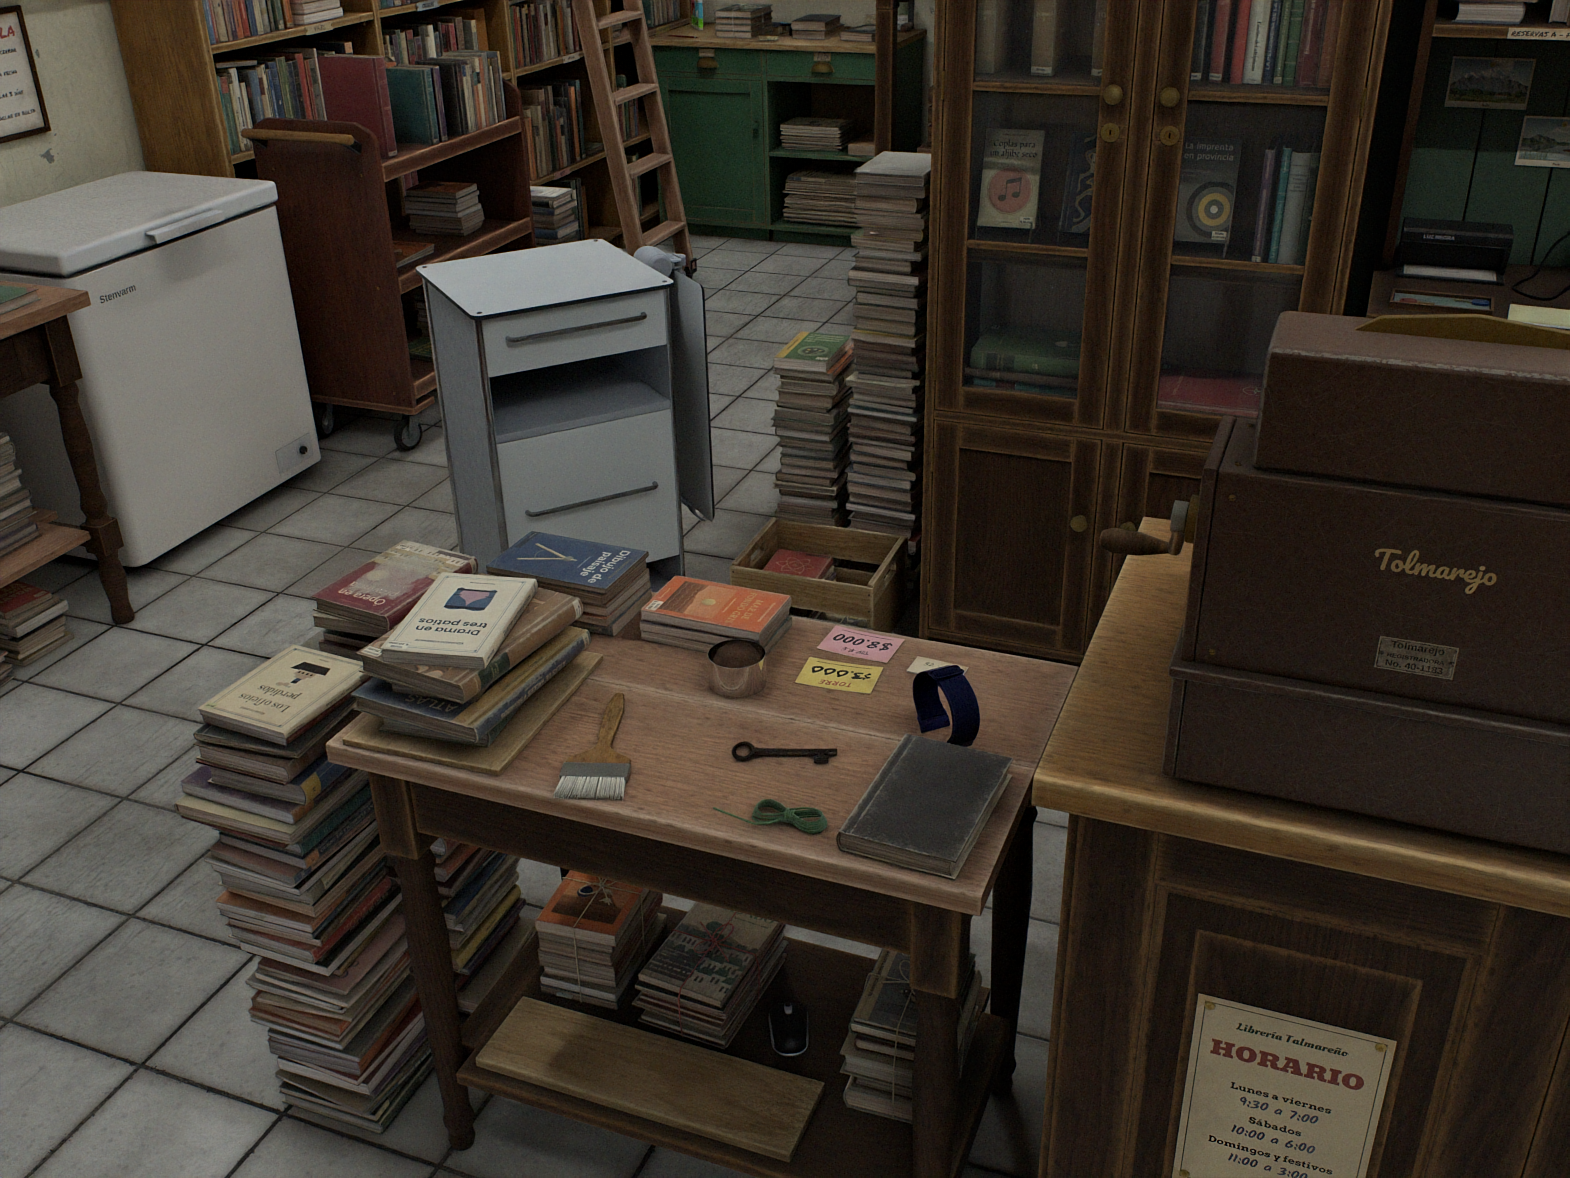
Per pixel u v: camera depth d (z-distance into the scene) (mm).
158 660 3540
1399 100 2917
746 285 6182
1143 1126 1605
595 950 2196
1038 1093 2299
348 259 4401
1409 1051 1429
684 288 3337
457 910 2396
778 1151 1973
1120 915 1482
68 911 2733
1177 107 2722
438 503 4306
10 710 3356
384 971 2202
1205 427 2969
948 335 3087
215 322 3998
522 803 1778
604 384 3406
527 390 3382
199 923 2696
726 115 6585
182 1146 2244
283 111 4578
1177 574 1774
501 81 4805
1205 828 1368
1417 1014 1406
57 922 2707
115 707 3357
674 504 3422
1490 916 1330
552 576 2083
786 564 3607
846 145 6581
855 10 6709
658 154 6028
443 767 1812
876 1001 2021
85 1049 2426
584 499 3304
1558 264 2941
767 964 2259
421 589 2175
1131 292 2904
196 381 3967
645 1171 2184
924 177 3227
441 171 5067
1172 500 3072
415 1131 2260
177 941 2654
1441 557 1212
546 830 1840
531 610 1927
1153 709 1514
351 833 2099
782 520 3680
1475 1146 1446
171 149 4402
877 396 3499
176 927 2687
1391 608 1247
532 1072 2105
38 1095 2340
